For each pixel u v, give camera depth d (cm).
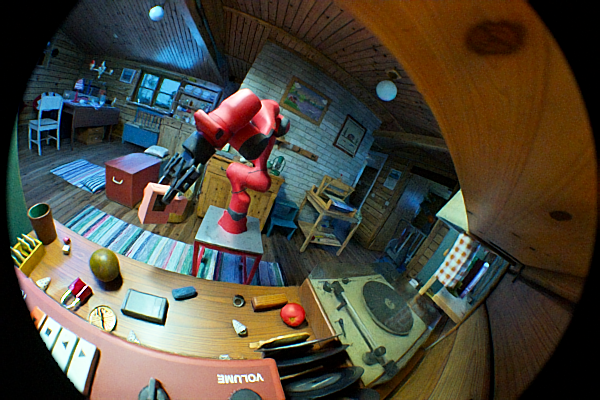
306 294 38.4
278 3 63.5
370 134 225.0
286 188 215.4
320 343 27.0
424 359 25.6
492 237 17.9
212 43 107.2
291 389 12.1
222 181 143.5
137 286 18.9
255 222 103.4
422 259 185.6
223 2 69.0
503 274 20.7
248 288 37.3
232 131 32.1
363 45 78.8
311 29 89.5
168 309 19.9
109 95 140.0
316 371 20.9
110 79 124.4
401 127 212.5
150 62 155.2
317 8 57.4
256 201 166.1
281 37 121.4
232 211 77.2
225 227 79.4
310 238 186.5
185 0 35.4
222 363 8.2
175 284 26.1
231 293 33.1
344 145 216.7
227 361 8.7
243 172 72.4
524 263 10.8
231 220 78.7
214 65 156.7
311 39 109.6
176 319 19.2
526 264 10.1
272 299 34.5
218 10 74.5
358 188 751.8
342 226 364.4
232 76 247.5
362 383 14.8
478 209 13.1
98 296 10.1
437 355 20.8
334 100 184.4
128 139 185.6
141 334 11.8
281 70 147.9
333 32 80.7
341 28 71.2
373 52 80.6
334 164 225.1
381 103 183.6
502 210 7.8
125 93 161.9
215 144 31.0
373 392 10.6
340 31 75.1
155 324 15.4
